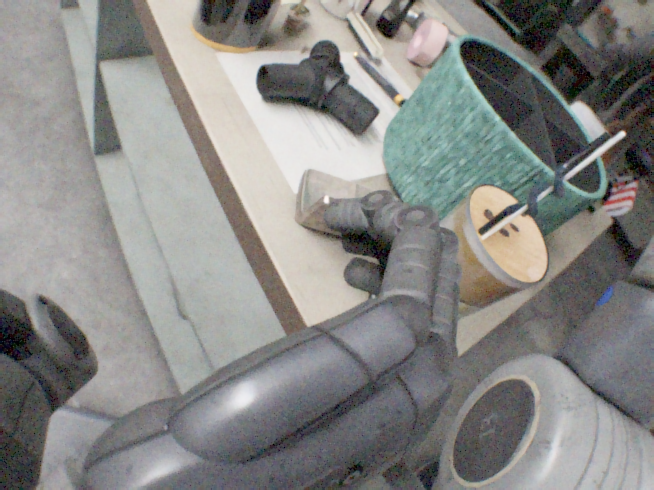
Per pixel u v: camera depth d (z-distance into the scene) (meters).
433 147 0.303
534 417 0.155
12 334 0.235
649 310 0.140
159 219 0.740
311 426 0.089
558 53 3.761
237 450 0.082
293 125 0.366
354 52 0.480
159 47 0.367
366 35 0.471
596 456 0.137
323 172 0.332
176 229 0.747
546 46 4.062
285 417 0.085
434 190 0.316
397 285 0.105
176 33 0.364
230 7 0.333
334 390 0.088
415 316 0.098
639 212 2.434
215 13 0.340
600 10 3.442
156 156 0.800
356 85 0.443
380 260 0.185
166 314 1.028
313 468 0.091
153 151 0.802
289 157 0.345
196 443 0.081
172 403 0.091
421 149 0.315
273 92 0.344
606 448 0.140
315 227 0.300
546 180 0.260
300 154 0.352
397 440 0.107
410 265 0.110
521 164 0.260
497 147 0.264
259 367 0.089
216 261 0.754
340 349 0.091
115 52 0.856
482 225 0.213
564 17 3.755
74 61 1.260
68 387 0.280
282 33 0.437
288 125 0.363
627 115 0.368
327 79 0.362
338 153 0.373
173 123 0.859
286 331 0.305
